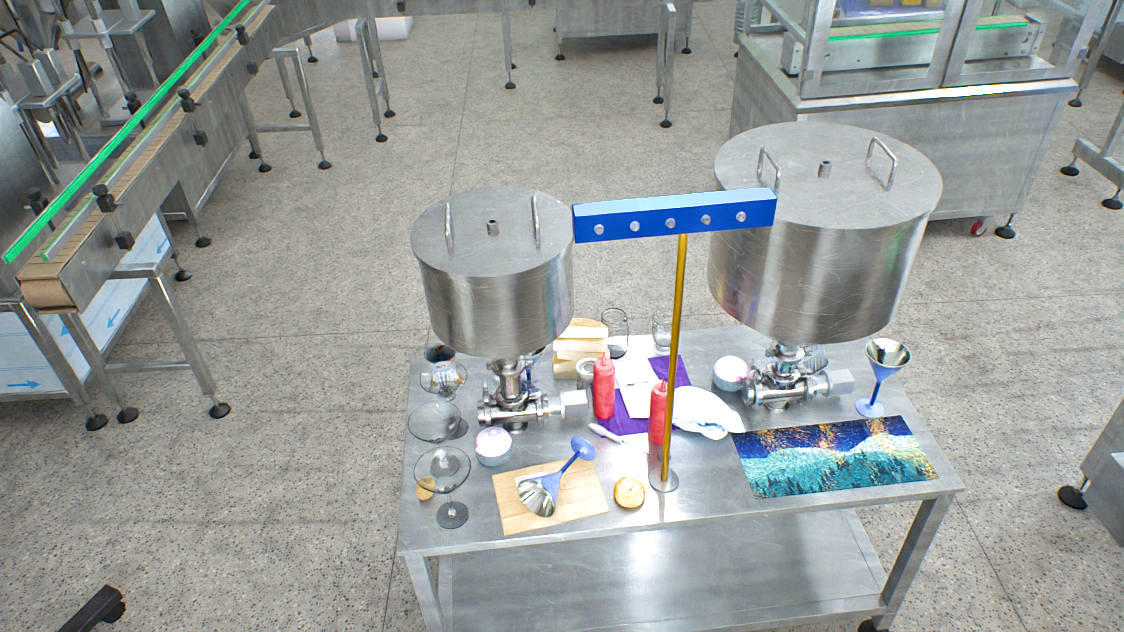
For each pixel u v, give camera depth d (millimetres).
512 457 1791
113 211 2394
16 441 2864
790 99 3161
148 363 2775
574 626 2004
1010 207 3554
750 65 3642
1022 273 3435
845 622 2192
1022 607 2208
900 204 1362
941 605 2222
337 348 3209
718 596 2055
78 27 3329
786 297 1441
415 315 3362
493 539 1619
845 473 1718
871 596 2039
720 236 1515
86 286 2327
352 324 3330
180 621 2272
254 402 2978
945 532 2411
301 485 2652
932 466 1724
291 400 2979
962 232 3705
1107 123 4536
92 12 3216
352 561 2409
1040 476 2565
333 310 3412
